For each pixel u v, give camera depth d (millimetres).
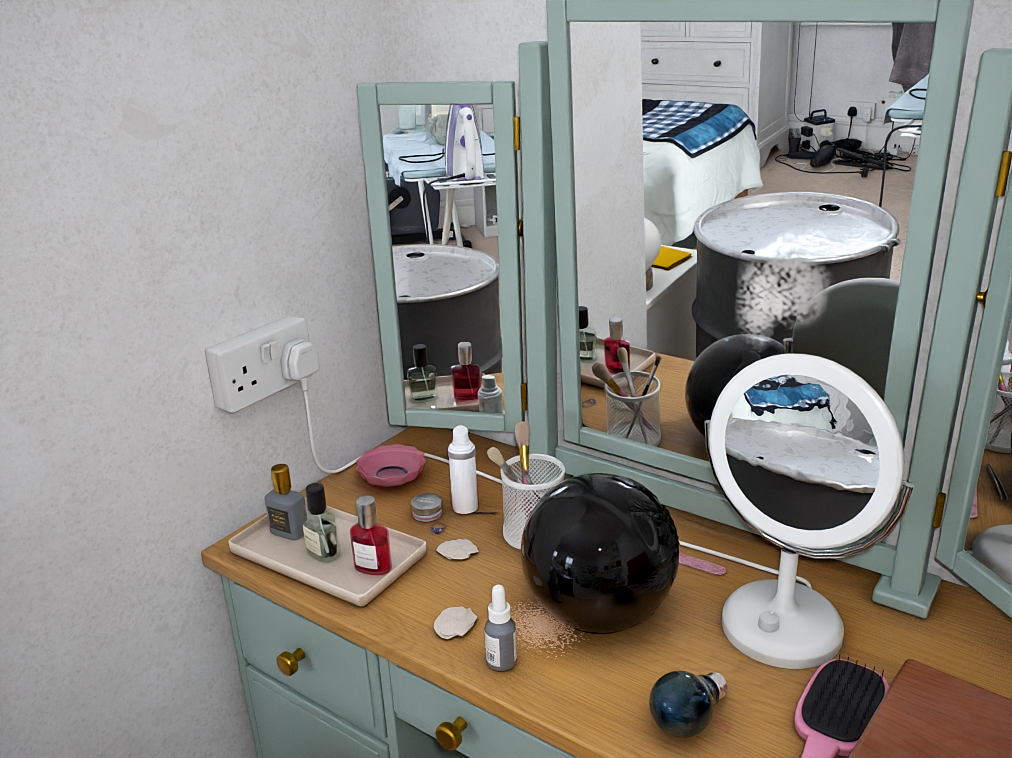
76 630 1085
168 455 1140
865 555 1061
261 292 1207
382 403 1461
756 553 1134
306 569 1127
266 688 1231
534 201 1132
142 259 1052
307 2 1167
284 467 1164
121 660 1149
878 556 1052
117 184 1006
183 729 1260
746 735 868
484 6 1173
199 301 1129
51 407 999
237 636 1235
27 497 998
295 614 1117
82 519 1060
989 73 799
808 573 1093
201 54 1057
